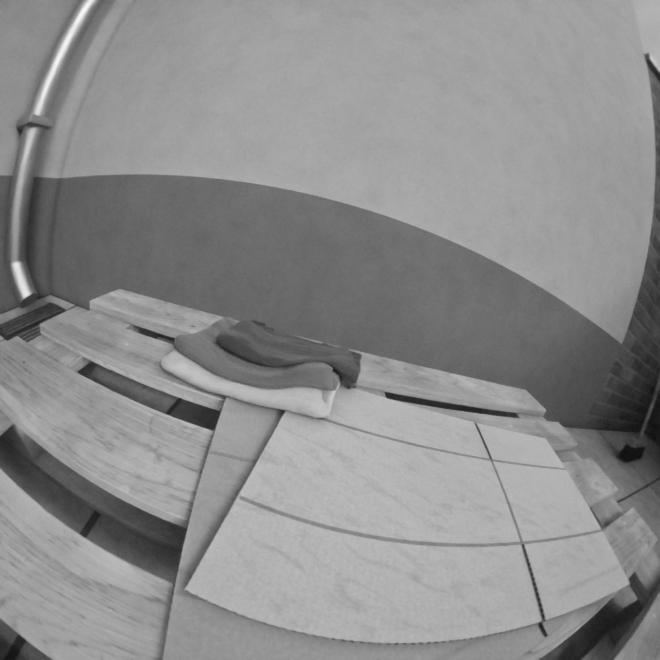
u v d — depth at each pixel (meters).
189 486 0.192
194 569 0.117
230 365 0.351
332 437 0.296
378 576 0.140
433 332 0.666
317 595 0.118
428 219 0.573
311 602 0.112
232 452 0.243
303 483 0.222
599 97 0.320
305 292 0.641
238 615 0.094
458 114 0.467
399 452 0.295
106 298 0.476
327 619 0.100
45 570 0.051
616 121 0.339
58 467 0.204
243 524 0.163
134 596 0.078
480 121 0.466
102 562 0.087
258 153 0.529
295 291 0.641
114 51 0.336
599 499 0.224
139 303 0.510
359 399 0.389
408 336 0.671
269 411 0.323
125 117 0.458
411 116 0.483
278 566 0.136
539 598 0.093
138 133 0.484
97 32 0.235
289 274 0.627
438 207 0.561
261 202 0.571
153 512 0.161
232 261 0.619
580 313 0.627
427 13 0.328
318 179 0.551
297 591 0.119
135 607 0.071
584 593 0.075
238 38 0.388
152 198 0.558
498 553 0.155
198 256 0.614
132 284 0.638
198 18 0.335
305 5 0.340
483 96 0.433
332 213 0.578
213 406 0.331
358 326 0.666
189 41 0.374
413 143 0.509
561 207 0.521
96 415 0.211
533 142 0.463
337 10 0.349
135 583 0.088
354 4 0.335
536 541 0.160
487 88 0.420
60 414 0.181
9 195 0.314
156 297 0.651
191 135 0.503
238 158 0.532
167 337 0.690
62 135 0.410
